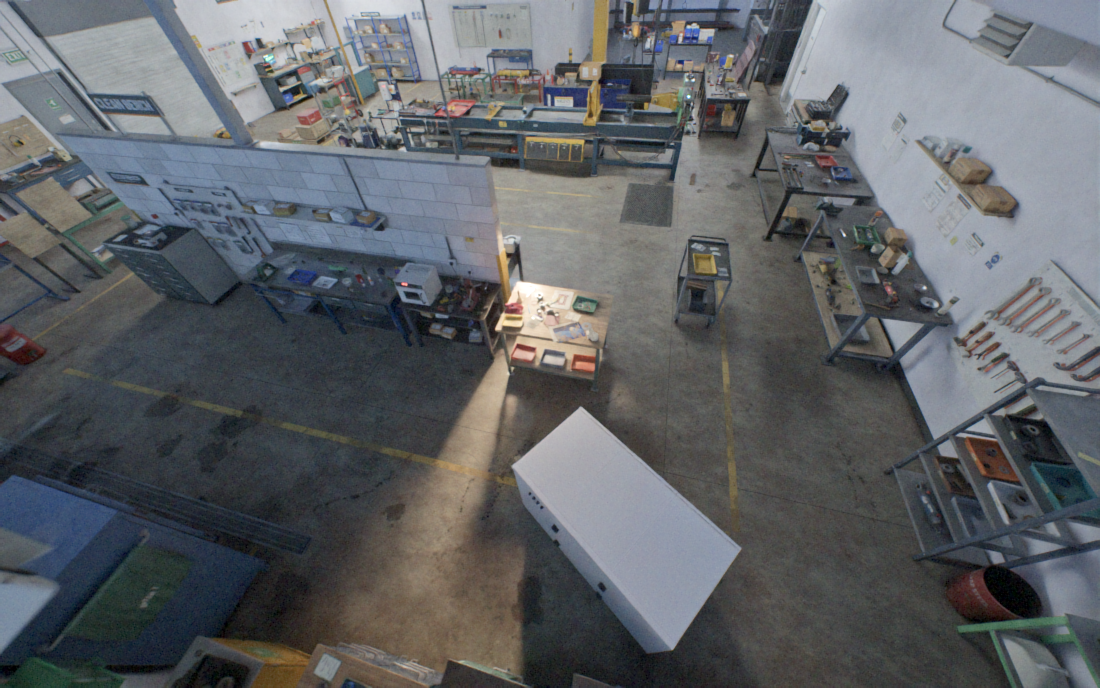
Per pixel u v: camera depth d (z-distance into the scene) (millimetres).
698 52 14021
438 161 3544
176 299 5828
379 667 2115
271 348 5057
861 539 3261
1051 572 2611
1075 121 2925
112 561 2200
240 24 10414
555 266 5954
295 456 4007
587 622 2965
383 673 2097
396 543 3403
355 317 5057
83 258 6343
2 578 700
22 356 4981
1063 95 3044
